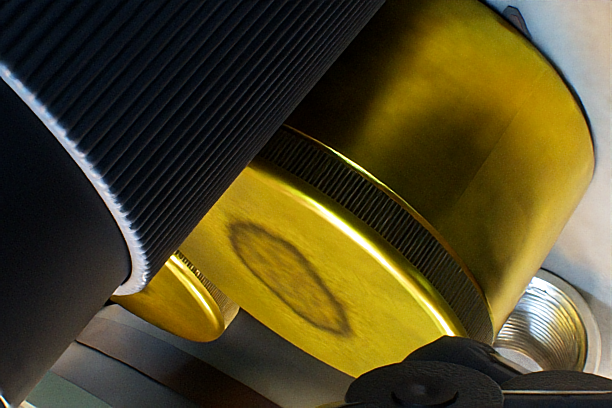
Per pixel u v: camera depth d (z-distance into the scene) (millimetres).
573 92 204
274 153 183
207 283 261
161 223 136
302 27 142
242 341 336
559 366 282
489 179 191
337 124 186
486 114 192
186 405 309
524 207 197
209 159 139
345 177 182
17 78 114
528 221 199
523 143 195
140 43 122
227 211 204
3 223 118
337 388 329
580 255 250
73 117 118
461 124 190
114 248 135
